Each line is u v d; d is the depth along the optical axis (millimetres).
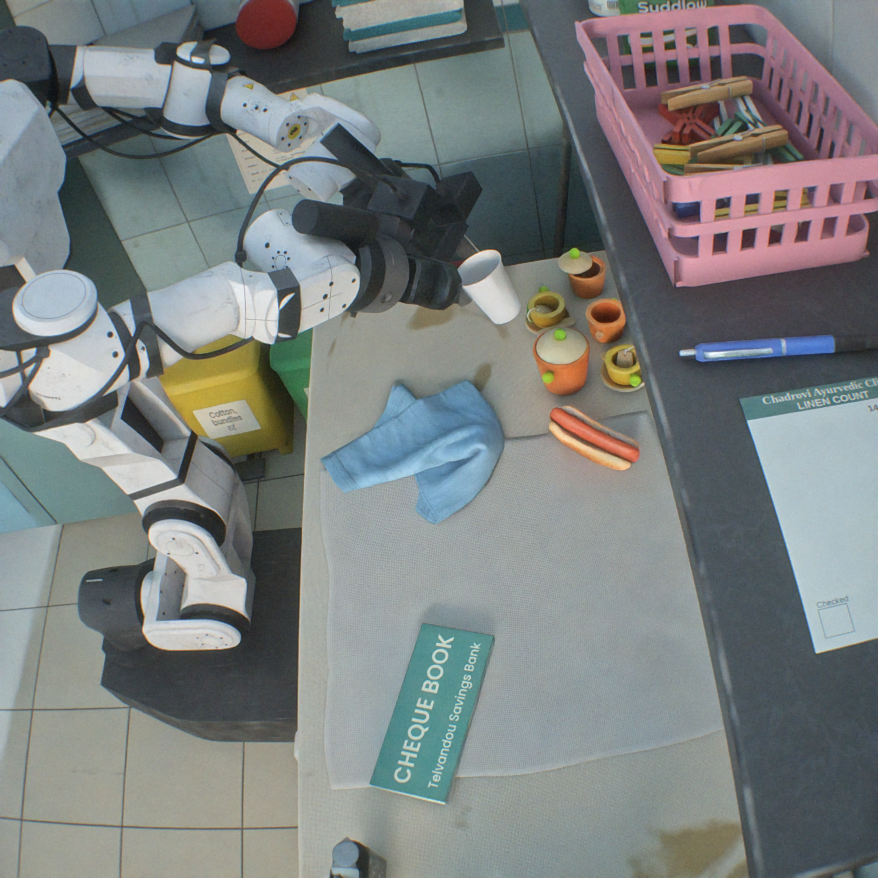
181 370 2012
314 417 1219
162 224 1952
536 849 804
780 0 592
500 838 819
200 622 1593
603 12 737
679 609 939
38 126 906
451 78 1715
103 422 1204
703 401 446
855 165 423
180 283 758
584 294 1252
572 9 765
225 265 783
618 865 776
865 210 451
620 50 695
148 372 734
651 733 857
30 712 1904
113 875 1611
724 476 415
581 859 788
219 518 1361
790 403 432
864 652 343
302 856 839
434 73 1703
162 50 1057
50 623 2062
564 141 1709
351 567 1056
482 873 798
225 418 2095
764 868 296
